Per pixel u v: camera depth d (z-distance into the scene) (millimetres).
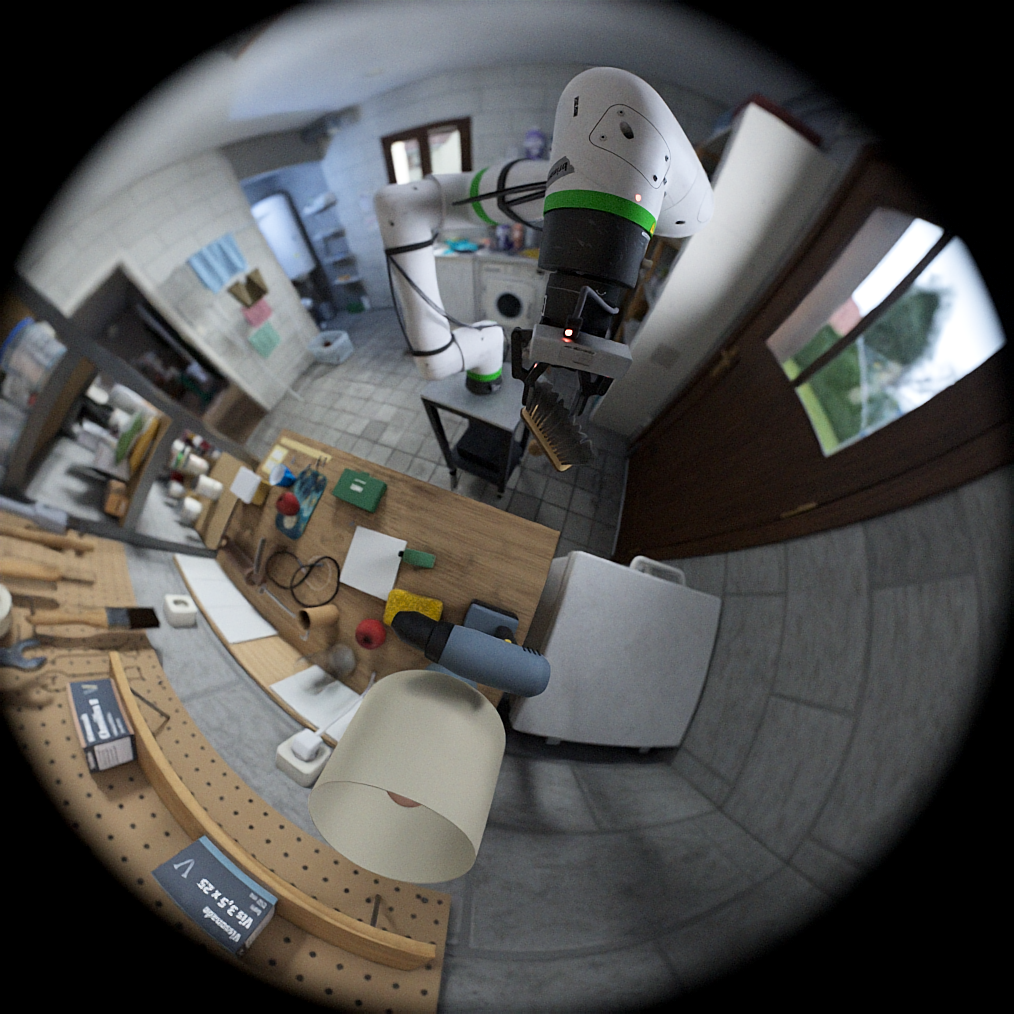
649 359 994
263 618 393
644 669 408
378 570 454
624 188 58
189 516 457
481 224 278
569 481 1503
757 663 266
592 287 134
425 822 114
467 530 496
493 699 372
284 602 418
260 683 226
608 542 1361
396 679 231
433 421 940
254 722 155
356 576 447
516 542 488
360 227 1293
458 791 100
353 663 385
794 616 227
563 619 458
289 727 193
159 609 156
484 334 566
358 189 861
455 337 544
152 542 234
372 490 503
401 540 478
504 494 1464
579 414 275
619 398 1348
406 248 264
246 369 1299
